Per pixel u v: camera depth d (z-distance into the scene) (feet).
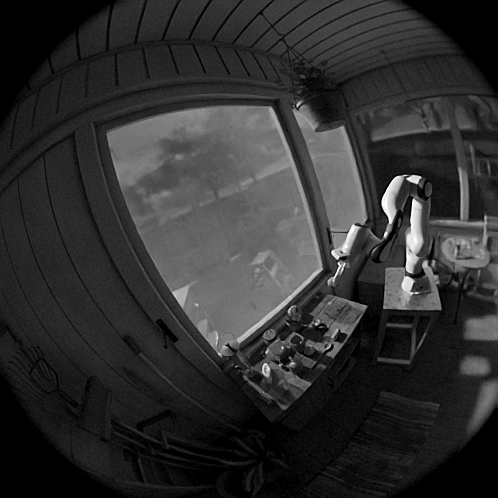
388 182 9.922
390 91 2.841
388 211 1.870
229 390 2.663
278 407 1.728
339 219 4.848
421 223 1.916
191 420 1.948
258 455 1.647
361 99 3.851
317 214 3.798
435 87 1.405
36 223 0.825
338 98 1.406
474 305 2.271
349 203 5.247
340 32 1.257
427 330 1.983
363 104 3.975
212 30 1.153
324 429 2.308
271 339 2.453
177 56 1.318
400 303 2.392
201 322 6.019
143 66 1.091
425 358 2.496
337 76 3.462
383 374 2.960
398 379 2.549
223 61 1.786
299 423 2.179
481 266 1.648
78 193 1.223
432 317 1.893
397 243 5.753
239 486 1.063
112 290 1.604
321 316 3.164
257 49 2.009
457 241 2.864
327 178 4.346
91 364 1.275
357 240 2.075
